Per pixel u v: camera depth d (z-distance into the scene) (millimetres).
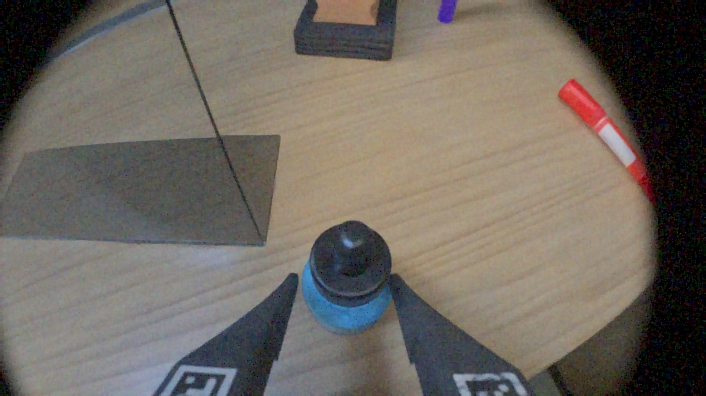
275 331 101
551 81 259
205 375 76
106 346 184
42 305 197
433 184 218
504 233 200
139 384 174
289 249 204
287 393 169
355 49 269
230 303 191
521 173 218
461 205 210
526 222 202
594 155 223
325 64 278
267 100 262
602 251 190
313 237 206
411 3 319
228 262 203
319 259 126
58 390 173
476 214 206
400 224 207
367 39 258
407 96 255
